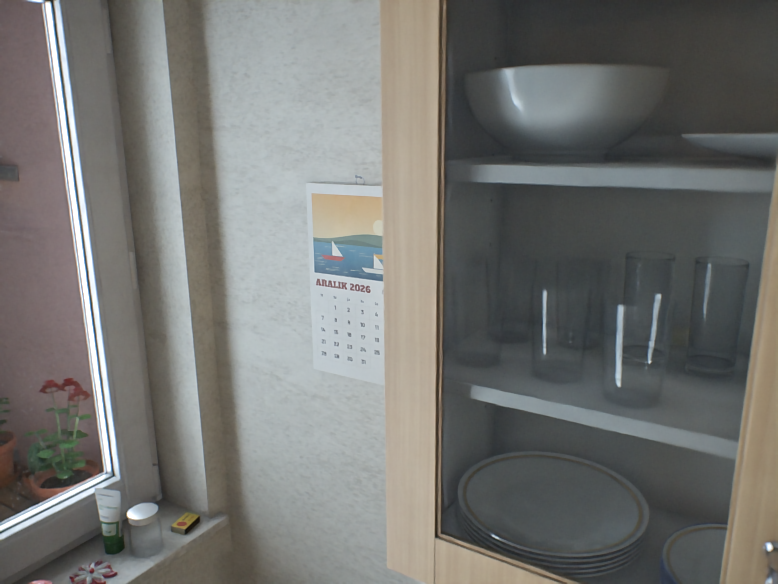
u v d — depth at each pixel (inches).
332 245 45.66
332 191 44.64
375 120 41.84
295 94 44.88
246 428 55.38
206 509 57.05
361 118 42.39
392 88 26.39
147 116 50.12
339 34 41.91
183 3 48.14
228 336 54.08
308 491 52.87
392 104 26.55
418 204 26.90
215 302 54.04
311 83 43.95
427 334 28.05
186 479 57.71
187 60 49.08
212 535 57.74
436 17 24.70
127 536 54.60
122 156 52.40
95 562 50.88
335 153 44.12
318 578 54.52
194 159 50.81
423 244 27.19
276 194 47.81
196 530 55.33
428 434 29.19
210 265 53.39
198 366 53.85
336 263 45.82
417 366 28.71
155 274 53.80
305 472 52.58
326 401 49.59
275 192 47.82
